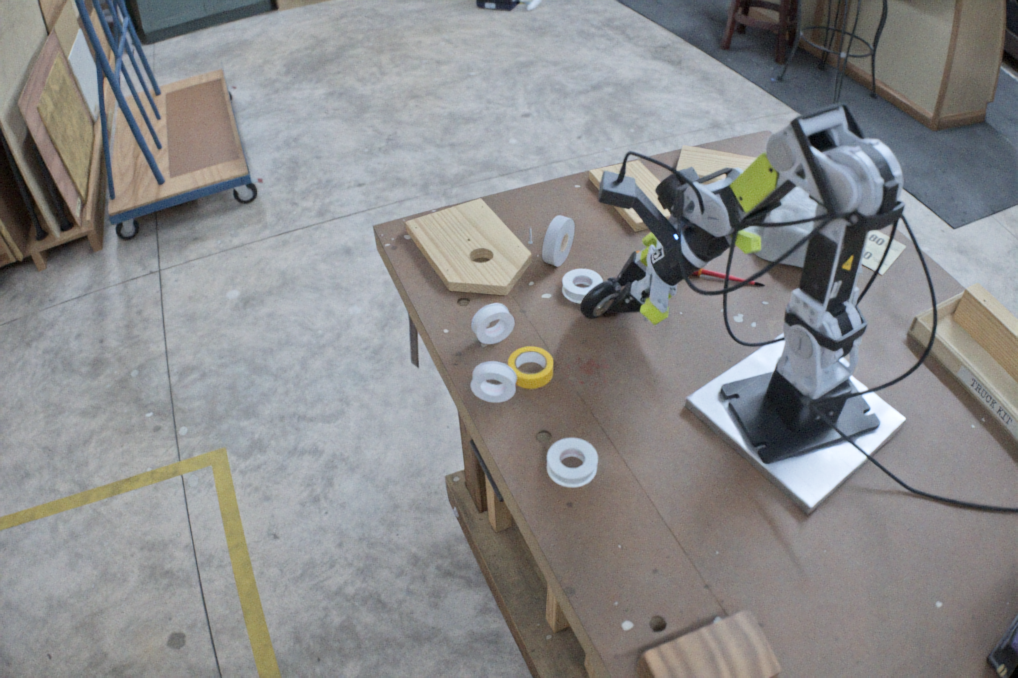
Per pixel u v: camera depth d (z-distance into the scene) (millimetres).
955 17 2810
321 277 2498
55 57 2811
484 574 1583
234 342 2276
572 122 3258
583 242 1179
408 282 1118
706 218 862
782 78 3585
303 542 1750
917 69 3209
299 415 2051
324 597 1641
